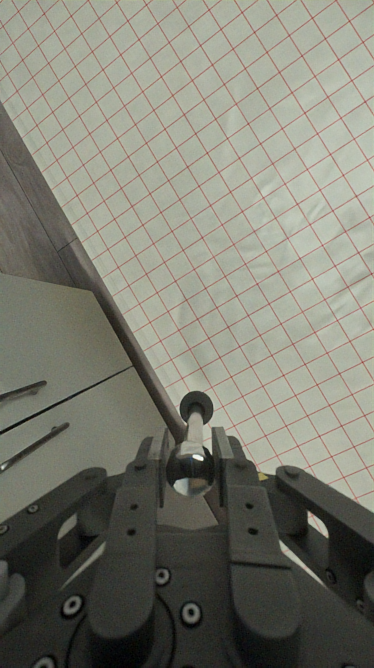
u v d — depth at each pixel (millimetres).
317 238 298
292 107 294
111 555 59
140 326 339
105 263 342
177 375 334
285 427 315
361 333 295
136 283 336
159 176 324
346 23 281
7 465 374
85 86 333
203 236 319
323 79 288
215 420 329
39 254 1229
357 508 79
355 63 282
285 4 290
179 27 310
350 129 286
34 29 340
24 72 346
